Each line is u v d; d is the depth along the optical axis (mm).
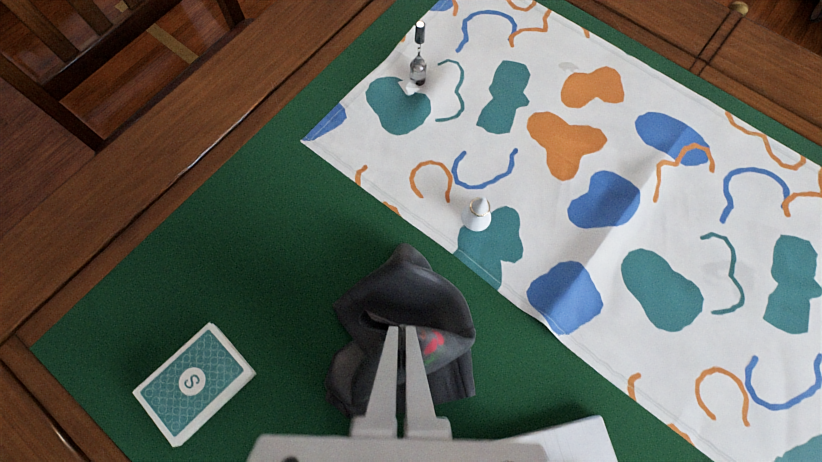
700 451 411
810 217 486
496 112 533
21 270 471
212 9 1568
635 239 478
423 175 505
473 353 441
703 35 570
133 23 815
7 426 421
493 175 505
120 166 512
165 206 495
